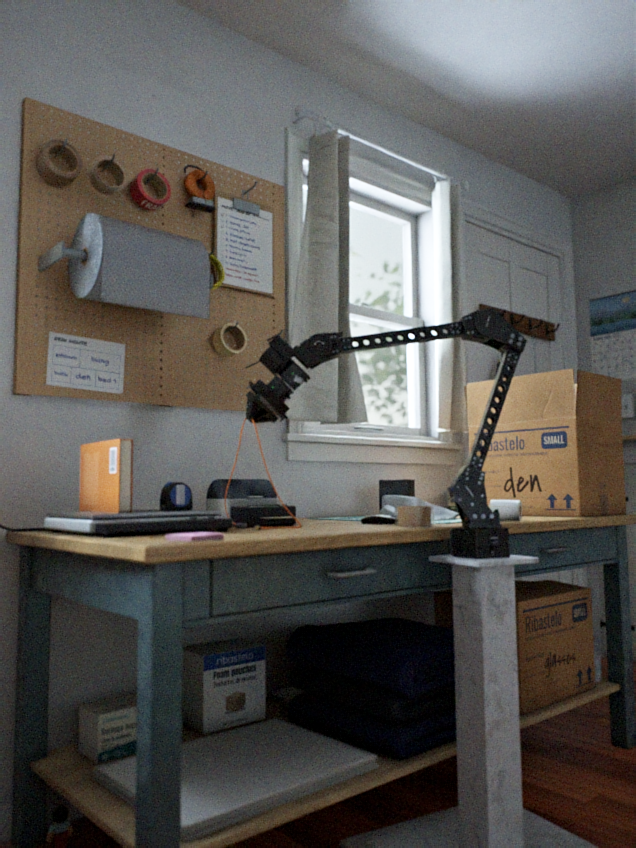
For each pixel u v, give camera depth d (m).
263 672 1.972
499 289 3.269
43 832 1.674
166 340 2.057
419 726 1.691
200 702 1.858
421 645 1.760
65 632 1.830
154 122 2.119
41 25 1.913
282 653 2.277
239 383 2.214
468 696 1.577
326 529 1.639
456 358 2.791
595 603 3.500
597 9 2.254
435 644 1.779
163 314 2.057
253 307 2.272
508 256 3.325
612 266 3.528
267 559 1.383
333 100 2.624
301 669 1.933
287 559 1.415
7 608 1.742
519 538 1.944
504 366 1.653
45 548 1.542
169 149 2.113
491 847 1.505
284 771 1.523
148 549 1.184
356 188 2.749
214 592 1.299
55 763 1.653
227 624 2.151
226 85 2.305
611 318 3.512
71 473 1.872
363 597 1.546
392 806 1.860
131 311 1.991
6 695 1.725
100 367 1.917
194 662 1.893
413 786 1.984
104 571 1.393
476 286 3.140
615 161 3.304
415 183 2.871
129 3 2.094
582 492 2.191
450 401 2.710
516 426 2.356
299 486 2.376
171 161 2.114
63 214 1.883
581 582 3.479
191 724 1.889
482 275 3.190
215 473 2.164
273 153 2.414
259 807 1.392
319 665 1.848
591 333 3.588
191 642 2.066
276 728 1.800
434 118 2.905
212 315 2.167
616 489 2.343
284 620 2.293
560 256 3.617
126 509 1.535
